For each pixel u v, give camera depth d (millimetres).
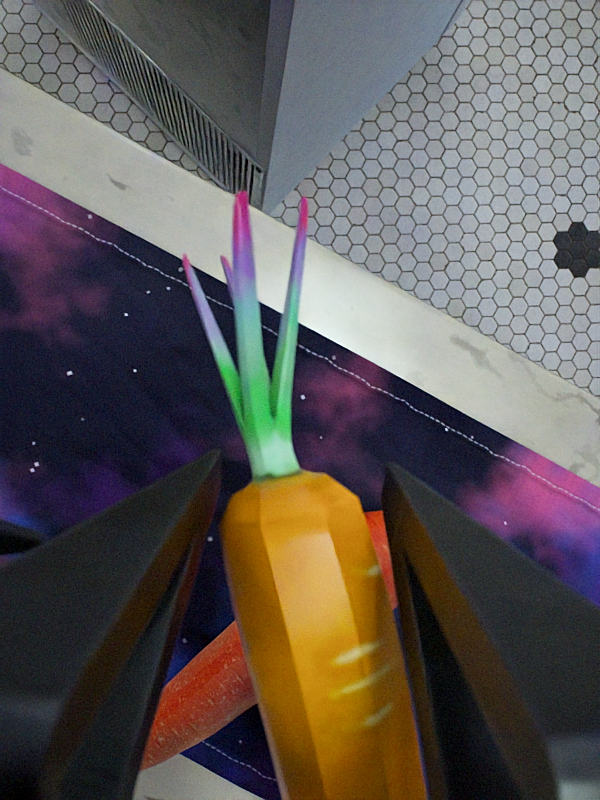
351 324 309
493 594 91
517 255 1089
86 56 1011
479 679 84
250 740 305
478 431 313
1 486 296
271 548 120
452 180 1079
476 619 86
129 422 300
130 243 300
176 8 608
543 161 1091
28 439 297
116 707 102
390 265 1072
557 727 68
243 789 306
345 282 309
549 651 80
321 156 1015
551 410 317
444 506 117
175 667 303
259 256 306
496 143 1085
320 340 307
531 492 316
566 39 1093
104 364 299
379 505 310
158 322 301
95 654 74
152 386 301
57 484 298
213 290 303
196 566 127
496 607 88
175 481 119
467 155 1081
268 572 120
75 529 99
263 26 508
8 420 296
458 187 1080
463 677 108
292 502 123
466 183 1081
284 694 121
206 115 794
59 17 951
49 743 64
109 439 300
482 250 1084
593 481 319
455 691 106
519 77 1087
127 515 105
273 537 120
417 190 1075
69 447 298
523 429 316
